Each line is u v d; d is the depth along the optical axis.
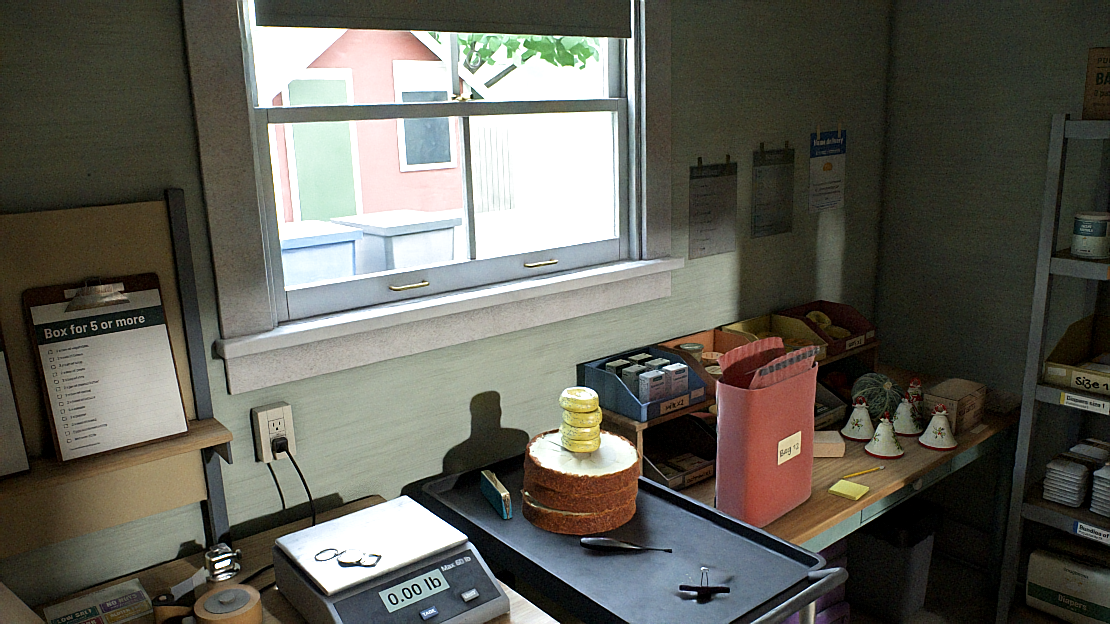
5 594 1.248
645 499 1.998
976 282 3.015
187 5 1.577
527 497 1.930
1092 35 2.587
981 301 3.013
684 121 2.496
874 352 2.906
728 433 1.986
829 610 2.639
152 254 1.595
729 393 1.961
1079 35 2.615
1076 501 2.504
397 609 1.436
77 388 1.504
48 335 1.483
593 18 2.212
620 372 2.352
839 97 2.965
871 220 3.231
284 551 1.557
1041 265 2.387
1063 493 2.529
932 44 2.986
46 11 1.452
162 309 1.603
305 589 1.474
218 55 1.628
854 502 2.142
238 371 1.761
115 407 1.540
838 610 2.651
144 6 1.549
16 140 1.458
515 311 2.196
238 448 1.810
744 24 2.589
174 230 1.600
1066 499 2.520
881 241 3.281
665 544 1.790
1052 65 2.692
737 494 2.002
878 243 3.292
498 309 2.160
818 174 2.961
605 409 2.318
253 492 1.848
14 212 1.475
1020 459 2.530
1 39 1.418
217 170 1.665
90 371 1.519
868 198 3.192
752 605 1.510
